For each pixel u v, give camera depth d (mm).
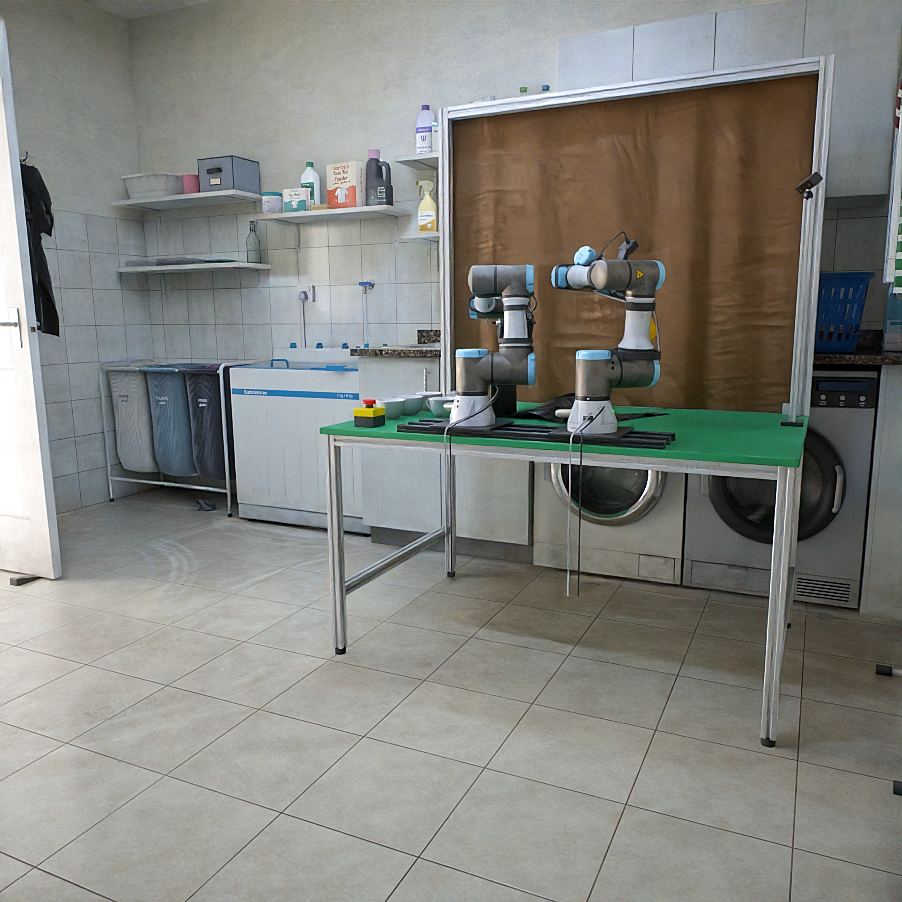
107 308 4359
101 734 1953
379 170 3674
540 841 1542
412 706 2079
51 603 2854
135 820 1618
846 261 3043
